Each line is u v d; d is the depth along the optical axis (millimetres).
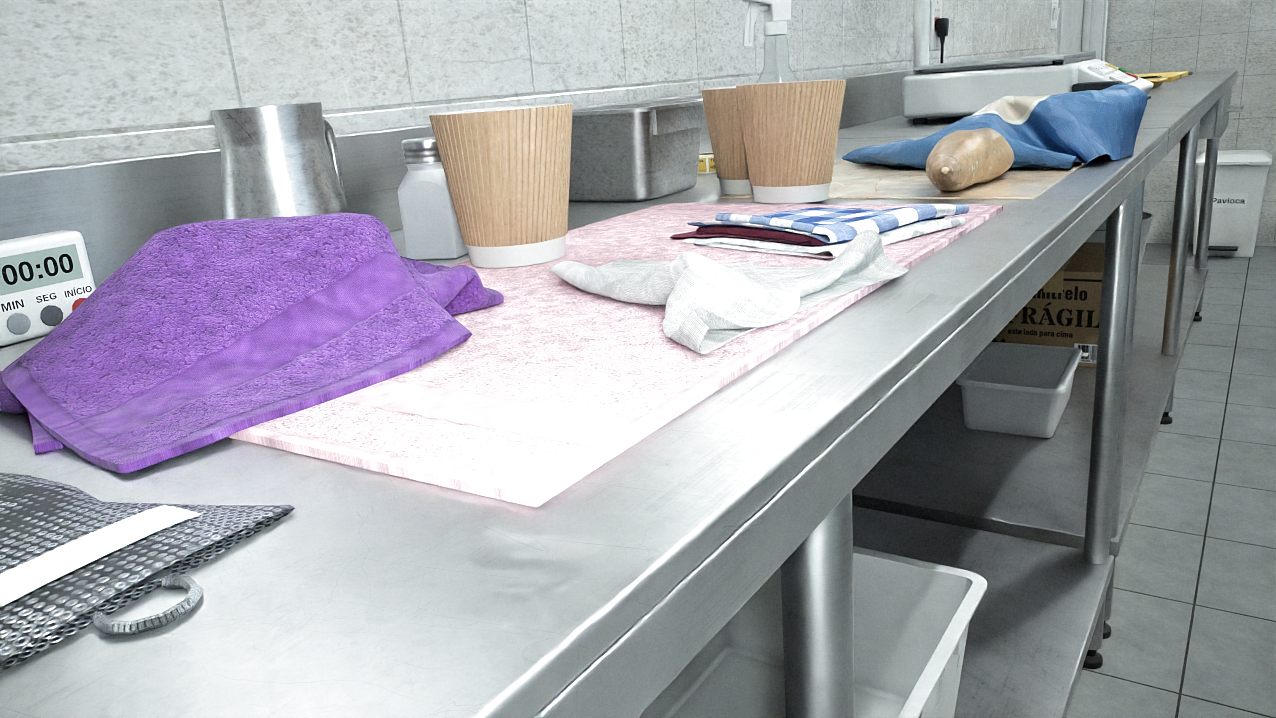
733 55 1529
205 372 421
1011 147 1007
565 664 225
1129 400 2246
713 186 1108
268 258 462
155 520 299
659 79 1353
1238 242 4426
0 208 648
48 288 594
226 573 272
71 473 360
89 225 698
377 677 218
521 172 651
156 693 218
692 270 474
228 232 467
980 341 541
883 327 469
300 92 858
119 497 333
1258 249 4571
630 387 395
